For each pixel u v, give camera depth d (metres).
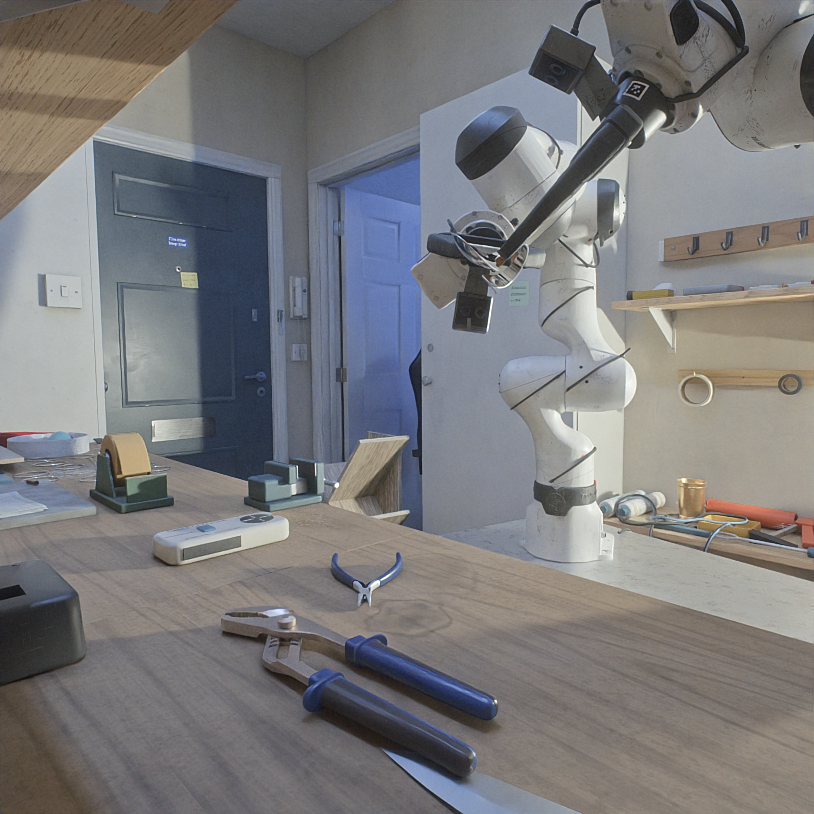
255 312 3.014
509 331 1.916
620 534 1.312
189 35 0.346
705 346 1.770
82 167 1.685
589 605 0.548
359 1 2.642
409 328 3.568
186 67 2.730
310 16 2.753
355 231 3.242
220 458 2.938
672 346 1.838
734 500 1.737
